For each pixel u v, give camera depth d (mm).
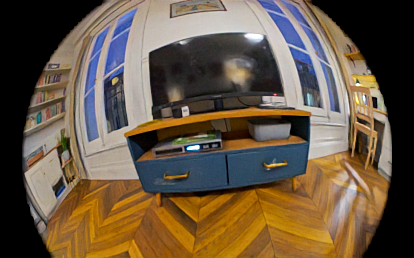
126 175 1118
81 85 744
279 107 511
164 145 615
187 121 521
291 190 675
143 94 836
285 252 325
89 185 1059
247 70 541
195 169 607
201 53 534
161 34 615
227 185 635
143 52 689
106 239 427
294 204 564
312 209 470
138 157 651
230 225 562
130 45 650
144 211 708
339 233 191
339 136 816
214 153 575
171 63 576
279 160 568
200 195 817
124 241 458
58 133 758
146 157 644
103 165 1118
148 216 667
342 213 282
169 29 593
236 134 781
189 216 659
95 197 833
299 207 529
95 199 802
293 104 797
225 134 813
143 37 606
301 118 546
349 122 695
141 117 903
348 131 734
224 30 601
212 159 584
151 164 613
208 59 547
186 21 553
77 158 998
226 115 504
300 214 483
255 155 566
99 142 1054
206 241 493
